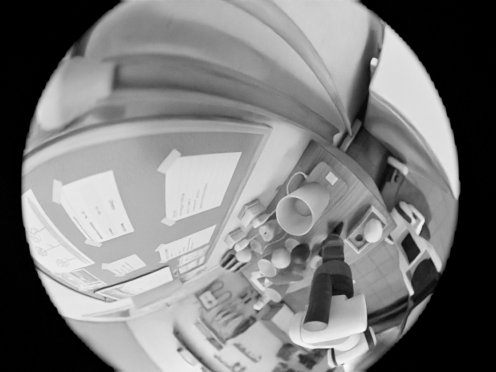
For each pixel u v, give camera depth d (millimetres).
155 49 62
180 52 79
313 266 463
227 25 74
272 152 316
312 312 112
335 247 253
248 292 2154
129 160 112
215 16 60
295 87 202
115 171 106
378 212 277
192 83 78
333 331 86
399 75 104
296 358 1085
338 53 174
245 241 537
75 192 74
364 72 332
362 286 890
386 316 414
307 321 103
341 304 115
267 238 554
